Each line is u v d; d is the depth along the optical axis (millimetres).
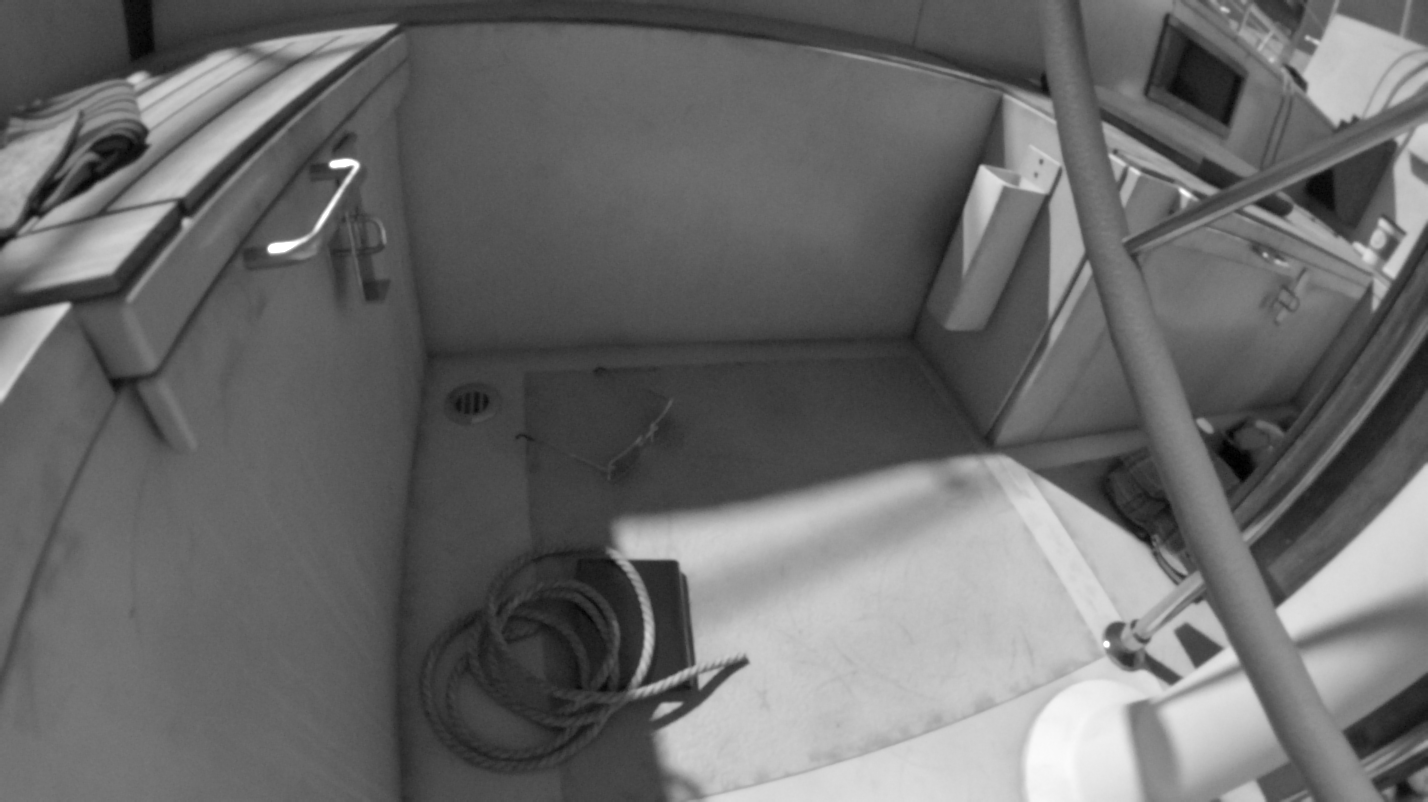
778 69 592
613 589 513
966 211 673
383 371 496
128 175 161
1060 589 608
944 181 748
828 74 608
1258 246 611
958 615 568
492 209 619
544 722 416
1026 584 608
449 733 402
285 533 261
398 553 496
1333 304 860
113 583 117
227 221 179
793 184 700
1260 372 931
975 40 846
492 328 727
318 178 268
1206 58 1079
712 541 593
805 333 879
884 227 779
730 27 572
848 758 447
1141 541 683
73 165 150
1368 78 1011
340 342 376
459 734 403
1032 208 631
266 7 480
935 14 805
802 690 489
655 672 463
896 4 779
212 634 172
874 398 807
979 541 646
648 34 532
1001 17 826
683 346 822
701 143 634
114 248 122
